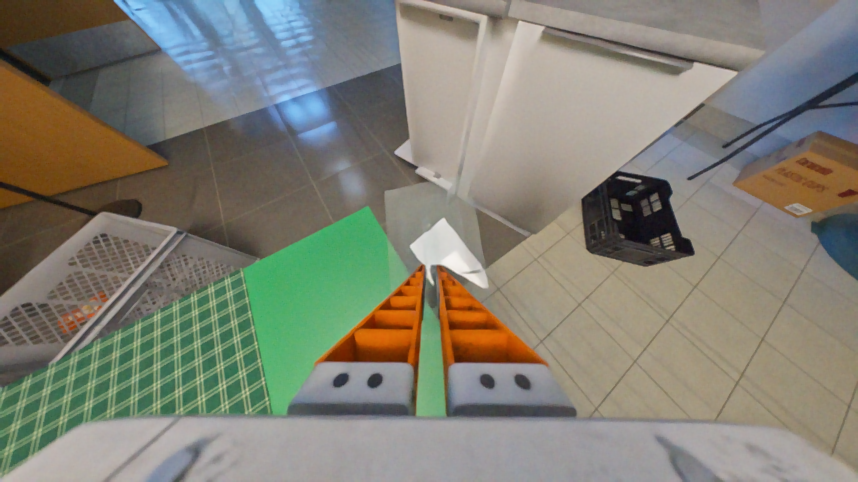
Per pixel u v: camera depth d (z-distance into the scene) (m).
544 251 1.110
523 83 0.531
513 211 0.943
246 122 1.682
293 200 1.290
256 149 1.522
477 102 0.671
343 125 1.654
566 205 0.736
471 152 0.855
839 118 1.169
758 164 1.289
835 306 0.965
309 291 0.329
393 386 0.052
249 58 2.233
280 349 0.290
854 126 1.148
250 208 1.263
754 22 0.357
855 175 0.996
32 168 1.171
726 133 1.513
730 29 0.343
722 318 0.943
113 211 1.224
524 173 0.744
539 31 0.439
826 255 1.088
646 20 0.364
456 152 0.911
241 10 2.963
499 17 0.442
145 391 0.267
